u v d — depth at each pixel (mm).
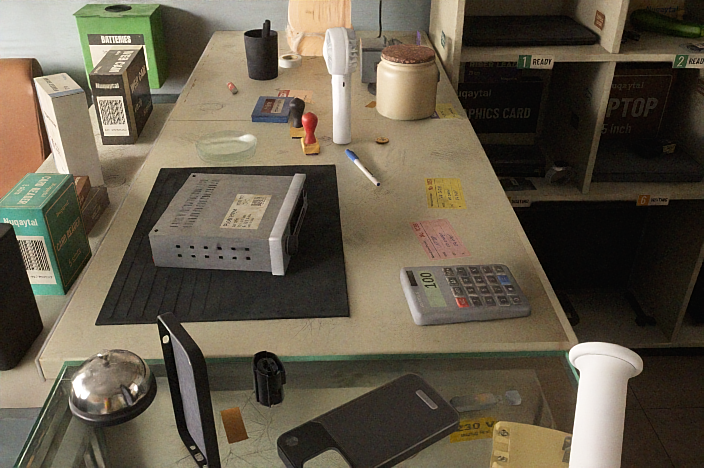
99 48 1805
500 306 794
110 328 774
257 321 788
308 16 1659
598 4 1650
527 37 1615
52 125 1240
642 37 1708
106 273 870
